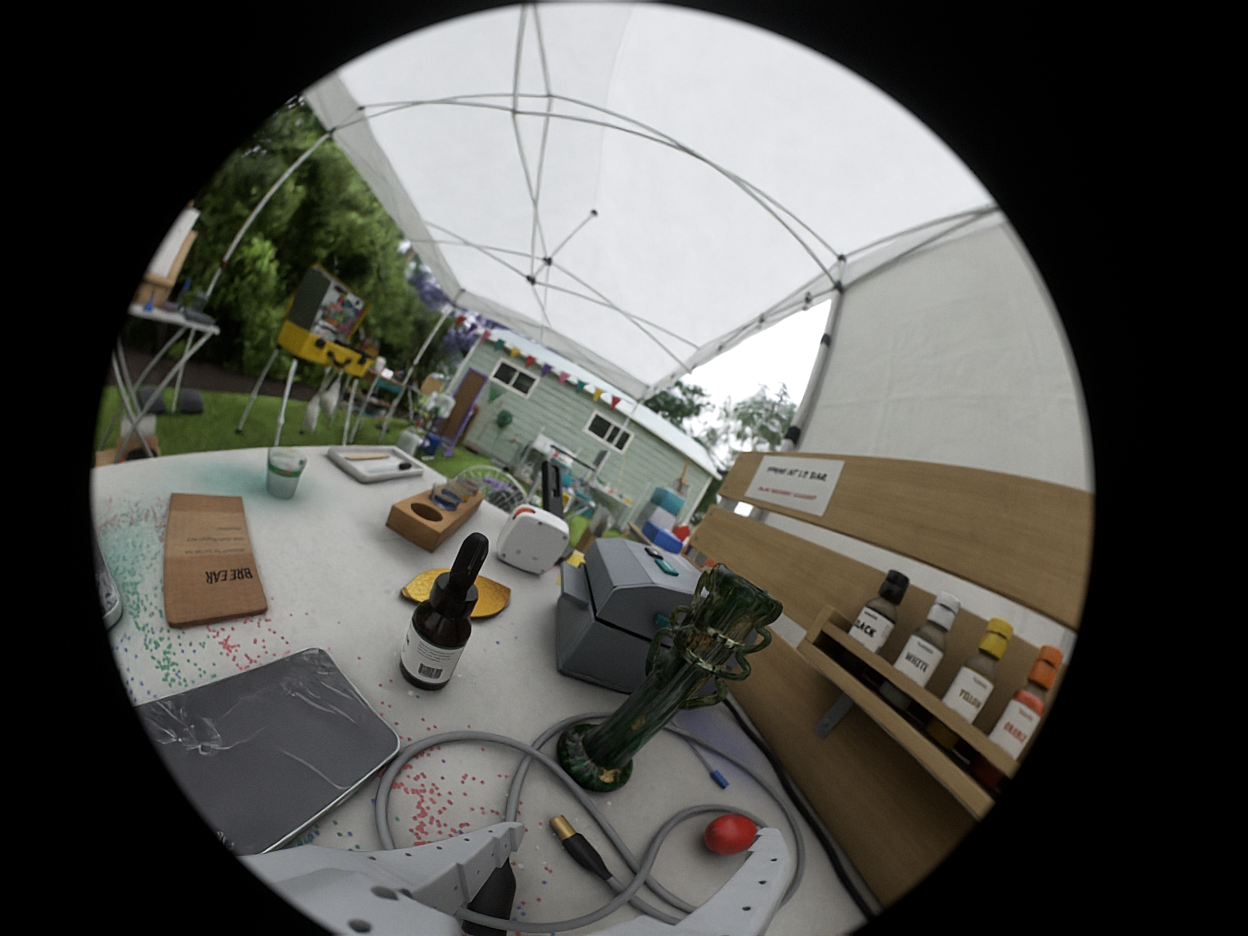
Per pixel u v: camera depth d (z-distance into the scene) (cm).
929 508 14.7
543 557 34.2
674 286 172.0
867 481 24.1
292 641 7.8
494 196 136.4
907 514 17.4
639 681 20.6
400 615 15.7
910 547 15.9
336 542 16.7
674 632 11.6
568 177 122.6
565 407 602.4
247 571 7.7
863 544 36.2
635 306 239.1
